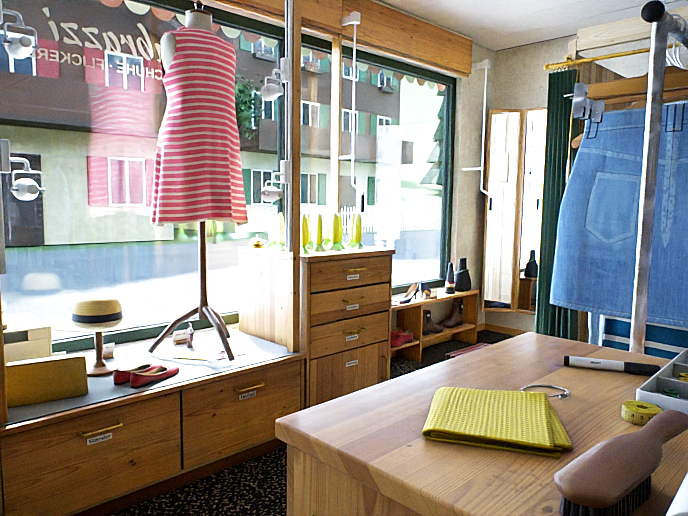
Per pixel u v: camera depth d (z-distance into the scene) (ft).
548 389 2.473
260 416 7.724
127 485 6.408
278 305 8.676
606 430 2.036
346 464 1.821
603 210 3.804
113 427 6.101
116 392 6.423
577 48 10.234
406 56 12.190
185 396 6.850
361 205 10.578
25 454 5.599
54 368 6.113
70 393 6.215
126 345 8.454
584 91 3.545
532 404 2.189
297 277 8.088
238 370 7.348
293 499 2.129
